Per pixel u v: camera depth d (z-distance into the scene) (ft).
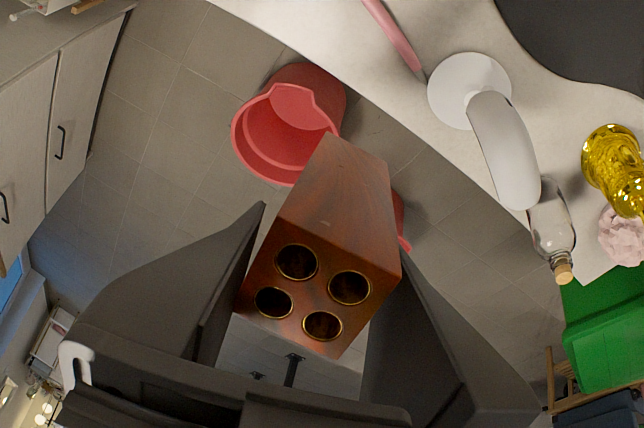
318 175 0.464
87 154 5.413
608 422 4.580
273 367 10.095
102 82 4.077
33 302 9.291
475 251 5.494
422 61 0.833
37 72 2.434
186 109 4.647
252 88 4.287
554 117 0.838
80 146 4.628
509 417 0.213
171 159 5.320
